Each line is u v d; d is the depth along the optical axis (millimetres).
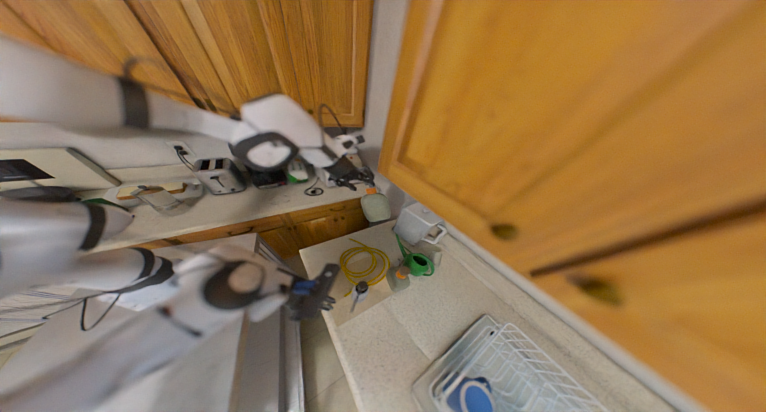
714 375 146
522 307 596
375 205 535
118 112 226
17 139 668
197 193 903
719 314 137
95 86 199
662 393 399
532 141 188
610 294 163
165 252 604
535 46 160
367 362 447
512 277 606
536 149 189
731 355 139
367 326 513
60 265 298
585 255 200
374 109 908
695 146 117
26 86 165
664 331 160
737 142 114
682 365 158
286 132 296
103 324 429
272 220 952
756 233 111
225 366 397
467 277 700
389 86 754
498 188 239
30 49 169
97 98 203
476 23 189
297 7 566
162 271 452
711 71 105
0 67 154
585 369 493
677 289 145
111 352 188
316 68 716
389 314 548
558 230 212
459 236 743
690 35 108
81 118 203
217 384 373
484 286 676
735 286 123
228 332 447
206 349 416
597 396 450
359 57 755
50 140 706
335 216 1226
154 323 202
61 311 439
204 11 493
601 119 149
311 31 626
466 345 503
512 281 612
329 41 669
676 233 146
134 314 453
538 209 206
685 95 113
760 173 112
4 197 695
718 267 126
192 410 341
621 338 187
